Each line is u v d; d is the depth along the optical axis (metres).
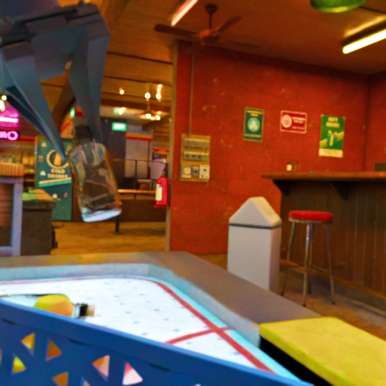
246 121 5.404
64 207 8.369
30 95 0.329
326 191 3.769
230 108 5.304
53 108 10.344
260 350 0.415
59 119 12.241
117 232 6.999
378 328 2.758
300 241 4.094
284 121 5.642
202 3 3.970
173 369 0.129
